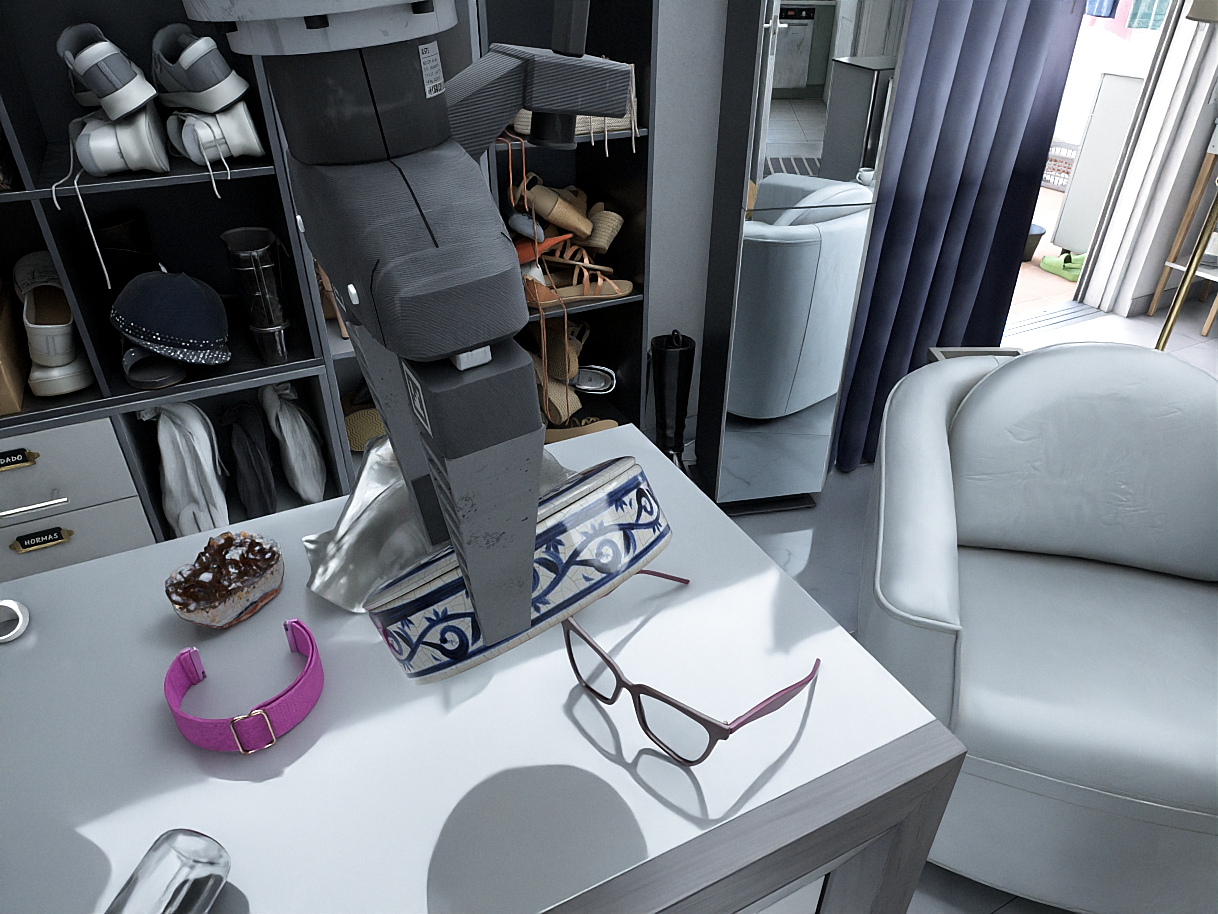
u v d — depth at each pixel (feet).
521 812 1.458
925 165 6.480
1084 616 4.391
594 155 6.040
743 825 1.440
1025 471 4.857
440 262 0.701
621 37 5.299
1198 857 3.797
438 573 1.091
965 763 3.926
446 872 1.364
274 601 1.910
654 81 5.136
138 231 4.878
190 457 4.786
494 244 0.722
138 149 4.010
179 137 4.391
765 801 1.480
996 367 5.073
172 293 4.621
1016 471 4.872
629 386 6.472
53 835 1.415
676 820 1.447
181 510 4.897
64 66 4.570
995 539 4.996
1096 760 3.659
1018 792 3.885
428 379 0.737
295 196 0.908
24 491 4.497
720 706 1.661
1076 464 4.785
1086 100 17.645
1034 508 4.865
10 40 4.352
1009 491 4.895
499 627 1.041
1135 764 3.619
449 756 1.556
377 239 0.699
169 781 1.506
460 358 0.735
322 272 4.958
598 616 1.876
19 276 4.570
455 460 0.759
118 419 4.549
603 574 1.121
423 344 0.706
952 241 7.117
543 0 5.660
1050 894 4.319
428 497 1.183
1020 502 4.882
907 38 5.869
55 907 1.311
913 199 6.607
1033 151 7.165
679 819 1.449
